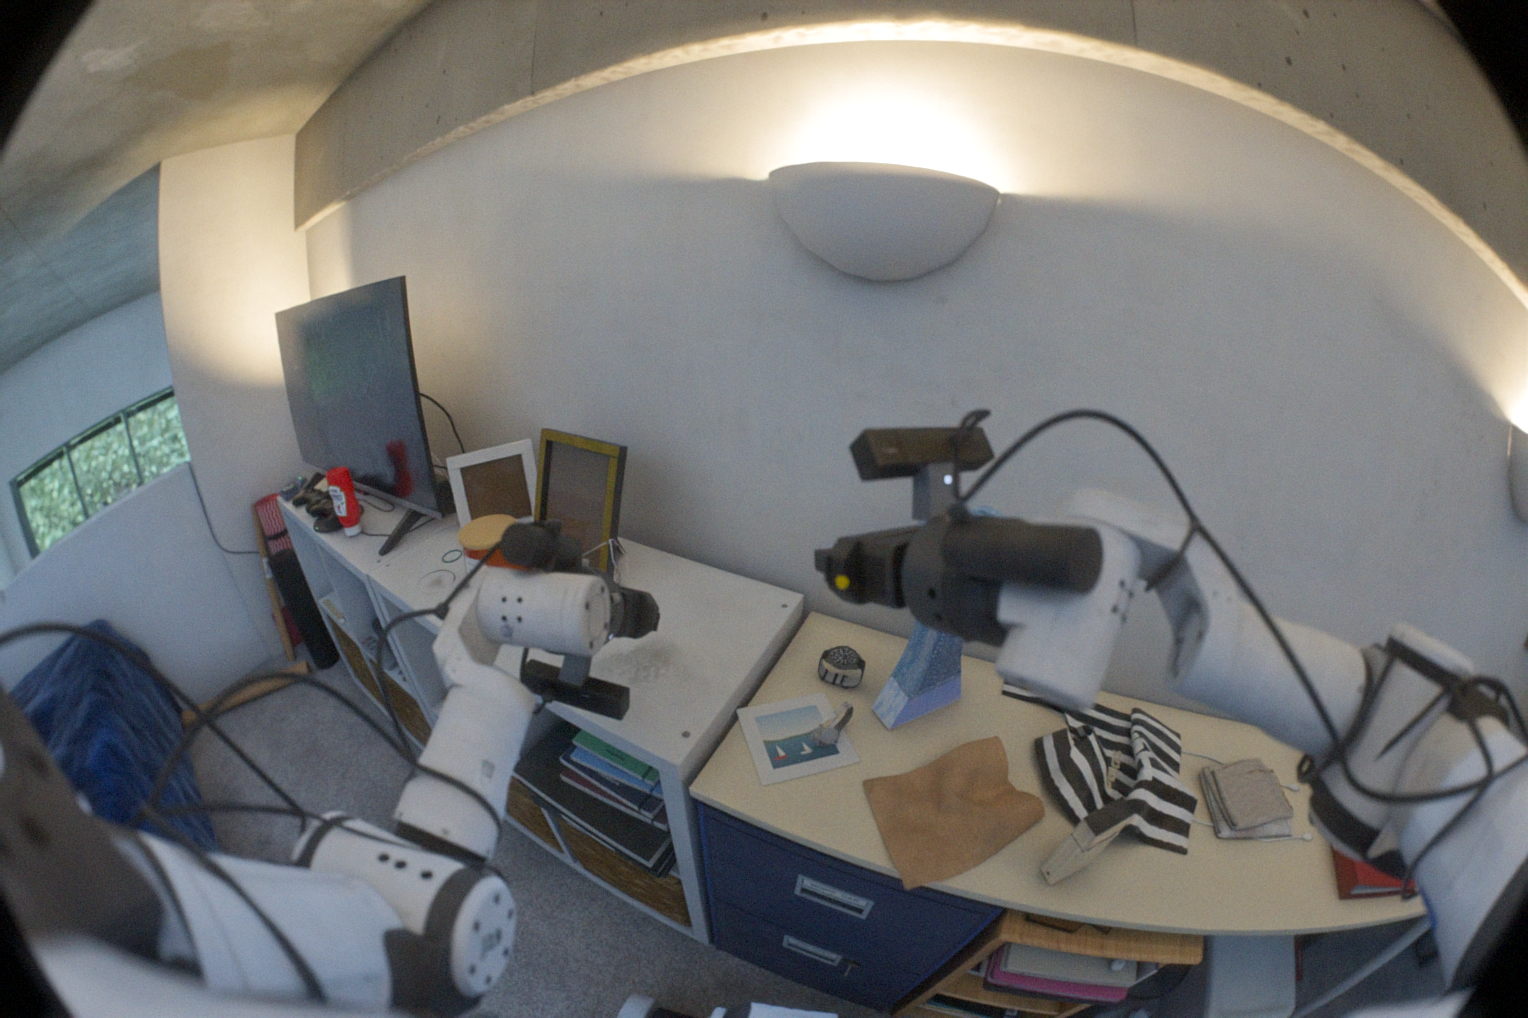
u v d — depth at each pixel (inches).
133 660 4.47
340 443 39.70
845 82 20.50
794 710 27.26
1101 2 11.71
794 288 26.94
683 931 36.53
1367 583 16.41
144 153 16.86
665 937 37.07
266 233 43.41
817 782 23.19
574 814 28.72
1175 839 17.42
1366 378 13.45
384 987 4.99
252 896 3.55
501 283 35.99
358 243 43.48
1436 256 7.22
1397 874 2.86
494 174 31.83
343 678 59.27
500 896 8.67
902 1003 29.12
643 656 28.38
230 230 37.64
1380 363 12.56
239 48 14.28
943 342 24.76
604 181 28.61
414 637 37.17
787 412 30.37
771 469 32.49
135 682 28.51
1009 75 17.03
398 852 8.18
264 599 57.16
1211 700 8.31
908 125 20.44
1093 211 18.50
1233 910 13.04
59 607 20.67
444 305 40.17
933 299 24.03
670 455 35.54
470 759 11.19
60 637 20.37
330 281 49.55
